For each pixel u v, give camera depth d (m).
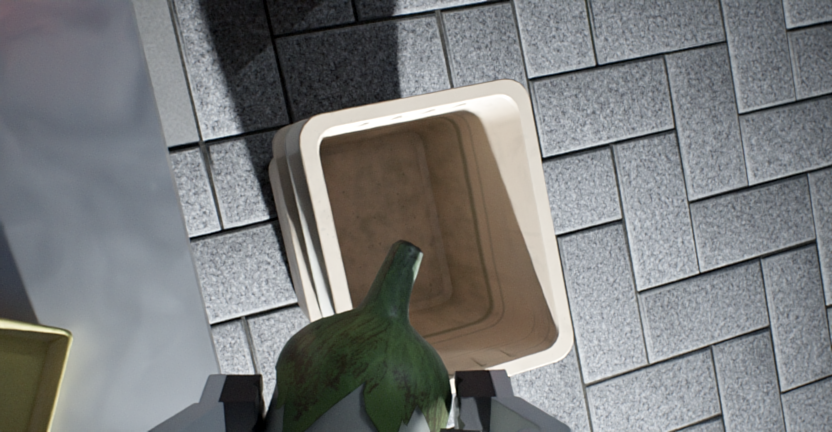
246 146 1.022
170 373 0.503
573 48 1.154
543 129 1.146
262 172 1.030
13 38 0.466
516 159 0.752
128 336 0.494
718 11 1.225
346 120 0.683
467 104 0.745
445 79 1.099
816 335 1.316
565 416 1.183
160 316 0.500
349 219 0.919
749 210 1.262
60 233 0.480
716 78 1.230
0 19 0.464
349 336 0.221
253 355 1.044
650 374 1.224
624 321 1.204
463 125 0.835
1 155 0.468
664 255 1.218
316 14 1.040
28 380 0.474
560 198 1.161
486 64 1.115
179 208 0.500
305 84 1.041
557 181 1.158
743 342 1.272
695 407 1.253
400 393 0.215
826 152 1.301
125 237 0.491
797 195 1.288
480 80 1.114
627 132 1.188
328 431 0.214
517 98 0.729
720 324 1.257
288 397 0.220
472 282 0.908
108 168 0.486
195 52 0.997
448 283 0.957
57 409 0.484
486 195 0.826
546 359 0.753
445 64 1.099
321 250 0.754
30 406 0.475
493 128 0.779
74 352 0.486
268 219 1.040
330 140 0.832
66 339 0.466
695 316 1.242
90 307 0.487
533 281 0.777
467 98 0.715
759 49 1.251
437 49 1.092
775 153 1.271
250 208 1.028
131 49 0.486
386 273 0.236
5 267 0.472
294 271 0.989
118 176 0.488
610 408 1.206
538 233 0.747
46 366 0.475
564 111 1.155
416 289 0.948
